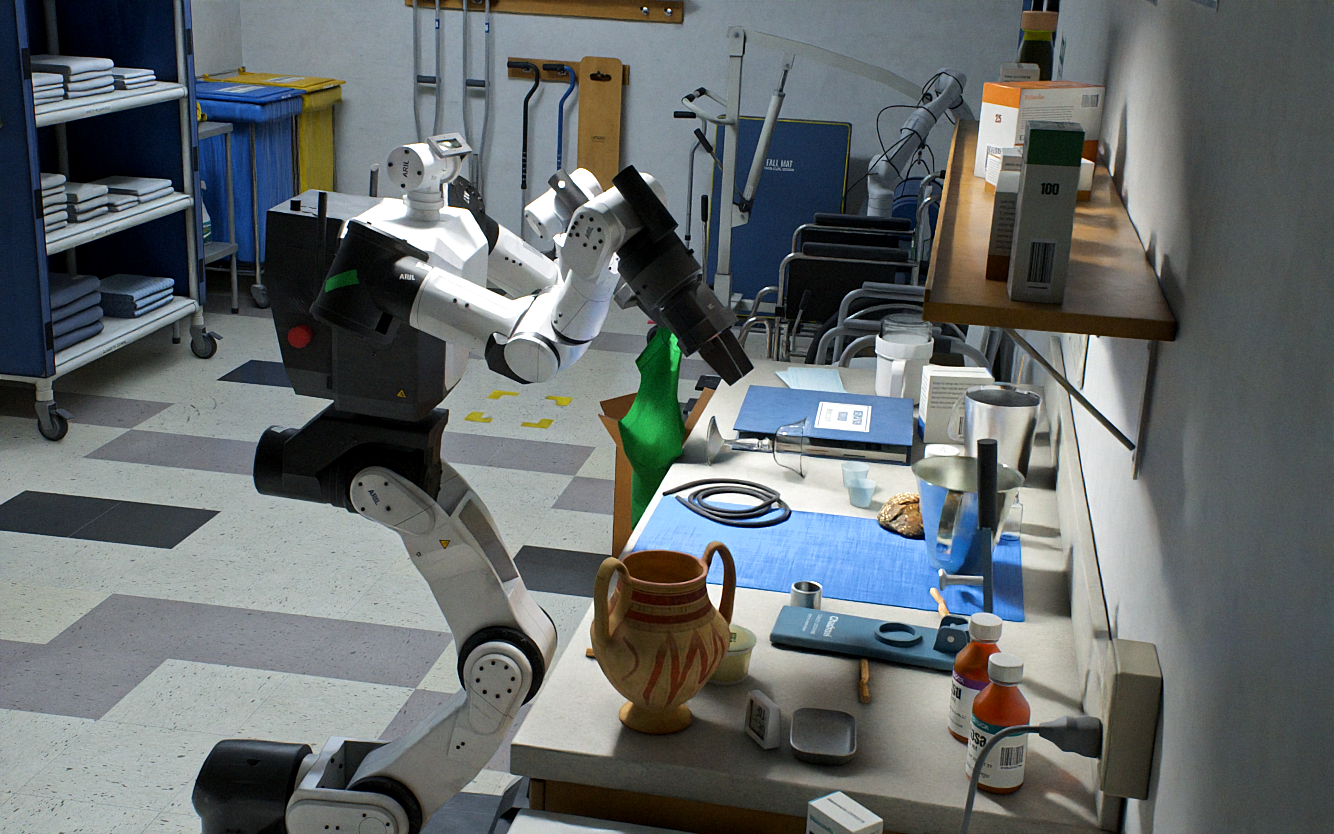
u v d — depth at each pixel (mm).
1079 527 2127
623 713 1782
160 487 4947
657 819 1715
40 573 4312
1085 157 2311
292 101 7116
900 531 2332
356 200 2538
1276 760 968
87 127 6152
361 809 2678
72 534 4571
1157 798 1401
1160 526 1522
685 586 1698
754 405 2801
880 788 1667
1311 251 1004
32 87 5018
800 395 2871
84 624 4029
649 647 1690
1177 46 1786
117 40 6033
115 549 4480
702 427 2790
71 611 4098
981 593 2153
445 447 5410
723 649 1726
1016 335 1691
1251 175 1239
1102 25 2917
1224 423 1239
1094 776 1687
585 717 1780
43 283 5172
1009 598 2142
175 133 6090
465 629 2615
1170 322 1523
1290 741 937
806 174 7177
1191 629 1300
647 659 1687
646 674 1694
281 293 2438
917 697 1863
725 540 2289
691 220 7636
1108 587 1898
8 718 3579
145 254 6254
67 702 3653
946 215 2015
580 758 1709
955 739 1773
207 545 4529
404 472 2543
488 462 5284
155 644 3936
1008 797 1665
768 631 2012
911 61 7240
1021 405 2634
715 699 1834
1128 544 1748
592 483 5134
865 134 7367
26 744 3476
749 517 2375
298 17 7735
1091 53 3114
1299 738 917
